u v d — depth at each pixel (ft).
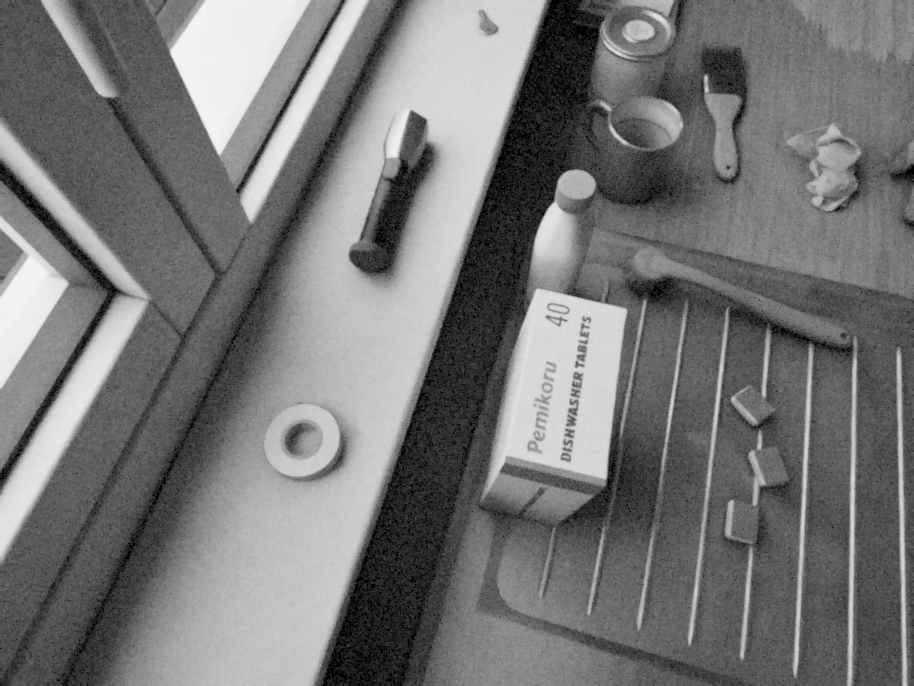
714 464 2.088
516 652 1.838
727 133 2.648
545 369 1.619
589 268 2.434
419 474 2.078
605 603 1.913
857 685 1.812
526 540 1.995
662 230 2.494
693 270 2.264
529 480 1.591
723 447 2.121
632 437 2.139
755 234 2.482
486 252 2.456
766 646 1.858
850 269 2.408
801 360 2.257
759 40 2.960
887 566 1.952
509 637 1.856
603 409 1.584
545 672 1.815
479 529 1.991
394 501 2.041
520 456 1.520
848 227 2.492
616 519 2.021
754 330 2.311
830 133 2.541
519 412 1.566
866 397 2.194
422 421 2.158
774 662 1.840
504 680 1.807
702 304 2.361
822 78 2.848
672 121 2.377
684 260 2.421
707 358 2.264
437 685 1.803
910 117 2.742
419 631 1.862
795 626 1.879
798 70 2.872
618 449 2.112
